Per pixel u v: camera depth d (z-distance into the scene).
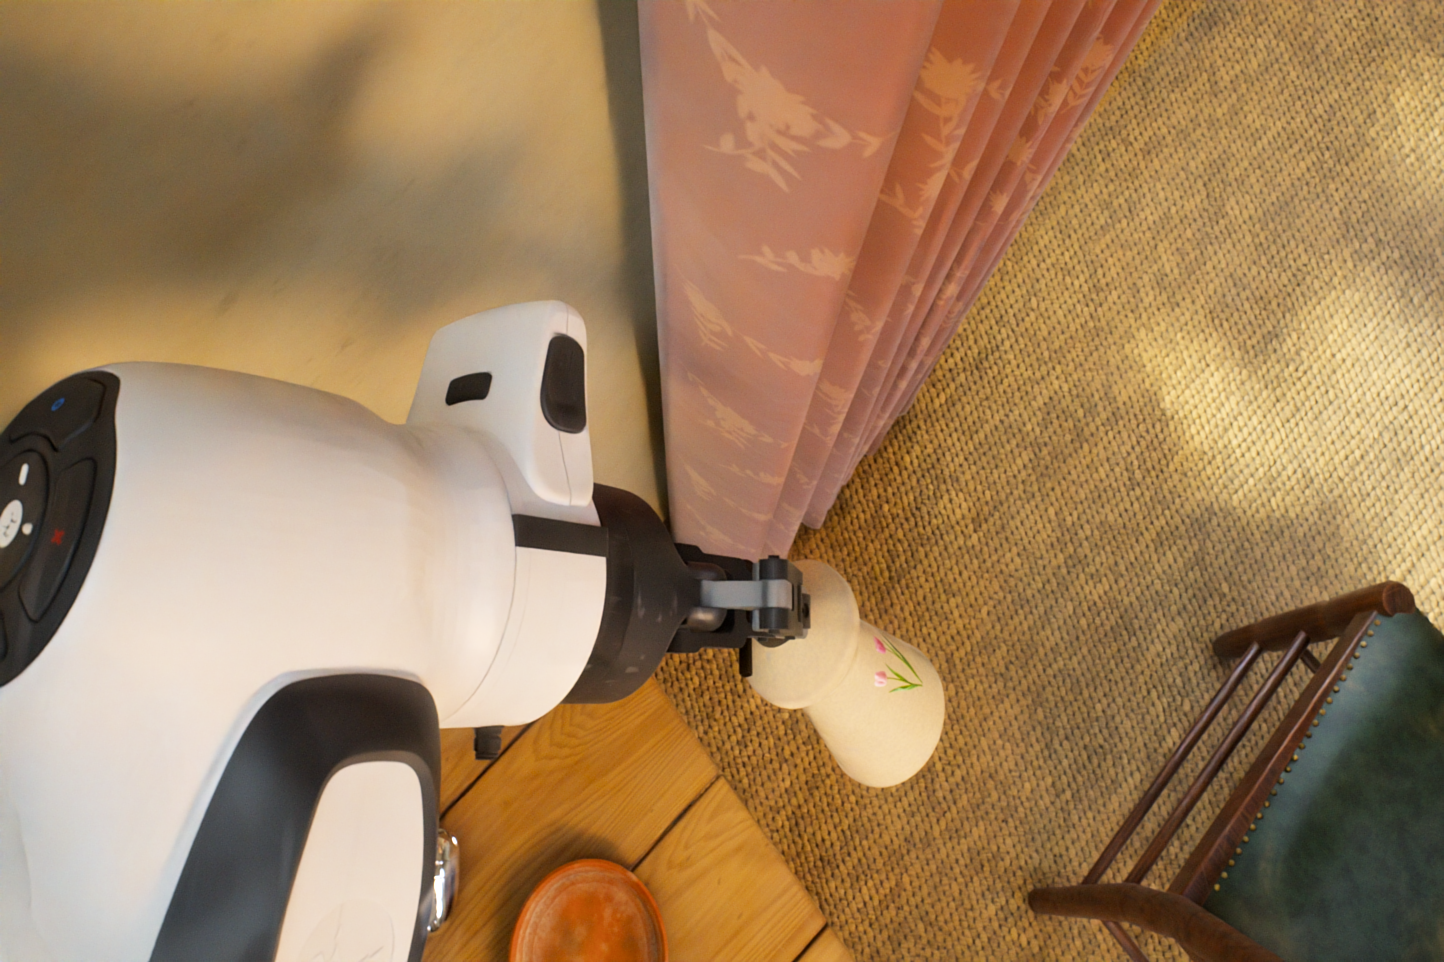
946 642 1.696
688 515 1.303
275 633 0.299
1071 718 1.672
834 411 0.955
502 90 0.551
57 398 0.294
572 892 0.882
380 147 0.511
